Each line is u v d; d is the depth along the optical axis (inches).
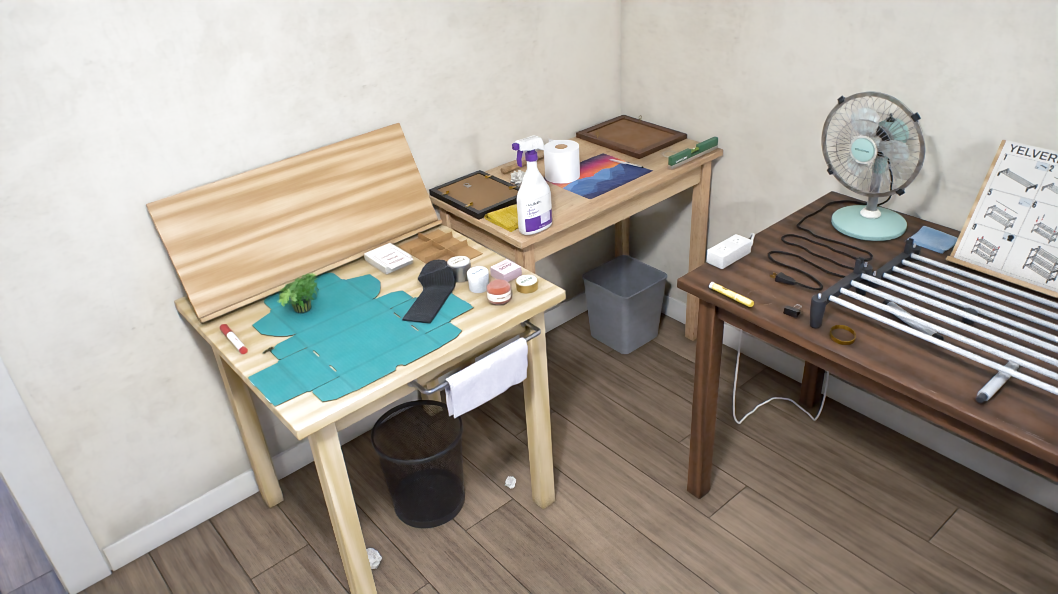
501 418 106.62
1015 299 70.34
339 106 86.04
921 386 62.69
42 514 80.67
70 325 76.19
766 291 75.64
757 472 95.46
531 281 78.18
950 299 71.10
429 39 90.24
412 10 87.45
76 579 85.90
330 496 69.94
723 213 108.27
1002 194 74.95
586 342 120.08
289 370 69.50
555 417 106.12
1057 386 61.70
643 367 114.06
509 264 80.82
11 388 74.14
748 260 80.70
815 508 90.23
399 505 94.34
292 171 82.65
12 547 92.75
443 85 93.82
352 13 83.02
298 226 82.60
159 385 84.52
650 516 90.74
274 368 69.88
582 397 109.26
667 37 103.86
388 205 88.27
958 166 81.52
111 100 71.18
